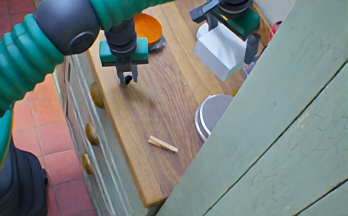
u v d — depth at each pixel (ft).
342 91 1.267
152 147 3.263
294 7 1.382
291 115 1.532
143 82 3.581
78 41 1.700
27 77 1.710
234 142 1.956
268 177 1.755
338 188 1.369
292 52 1.449
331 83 1.305
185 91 3.643
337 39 1.236
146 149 3.239
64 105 5.884
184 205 2.695
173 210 2.904
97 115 4.182
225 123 1.995
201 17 2.427
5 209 3.396
